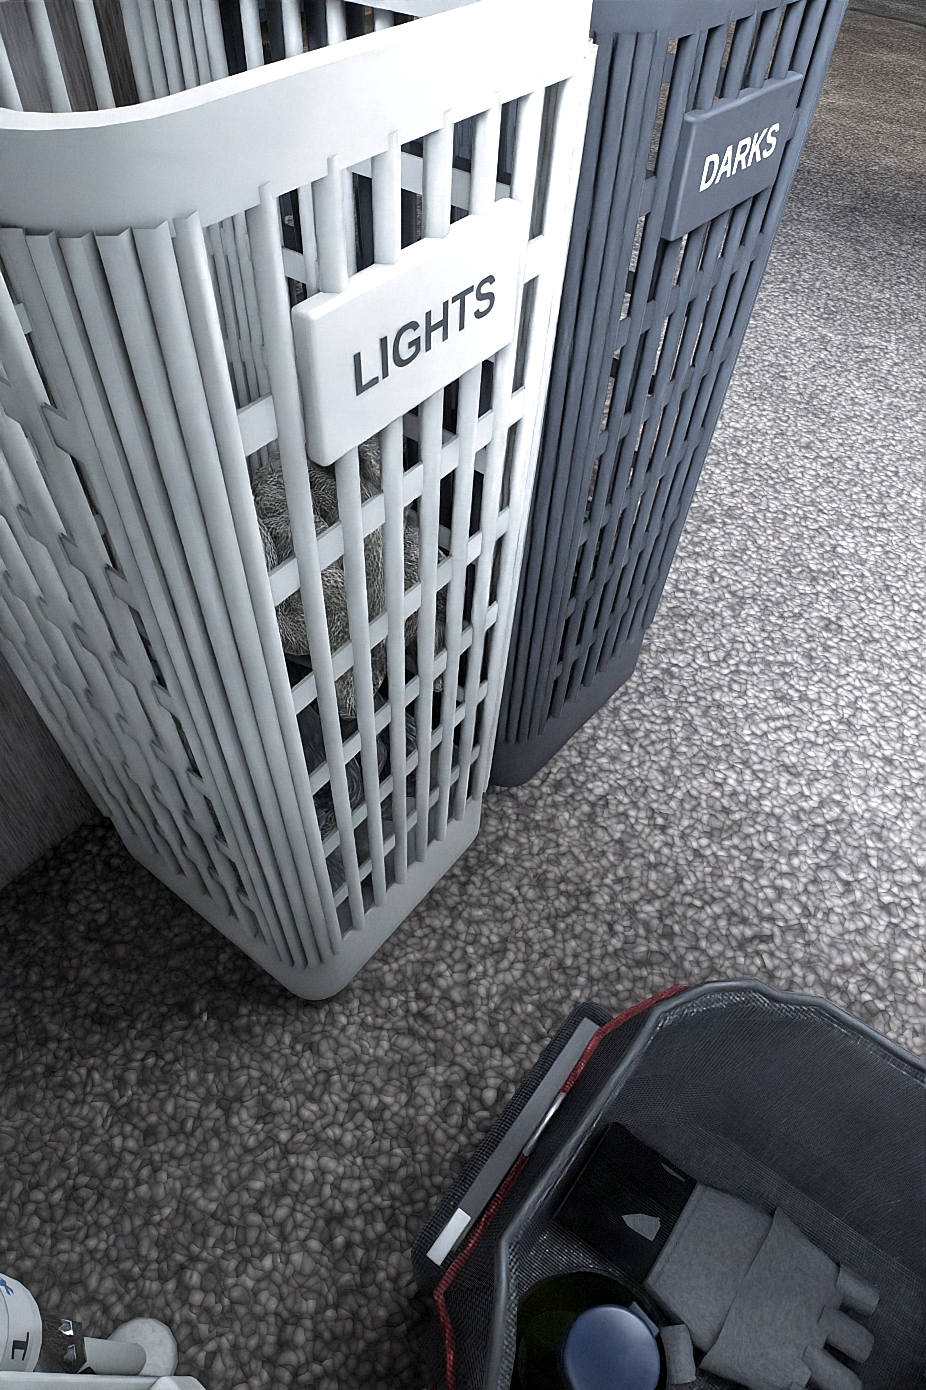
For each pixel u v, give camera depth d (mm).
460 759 537
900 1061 373
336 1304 473
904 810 687
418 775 491
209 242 455
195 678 304
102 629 336
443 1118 537
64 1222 493
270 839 395
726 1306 451
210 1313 468
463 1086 549
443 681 458
